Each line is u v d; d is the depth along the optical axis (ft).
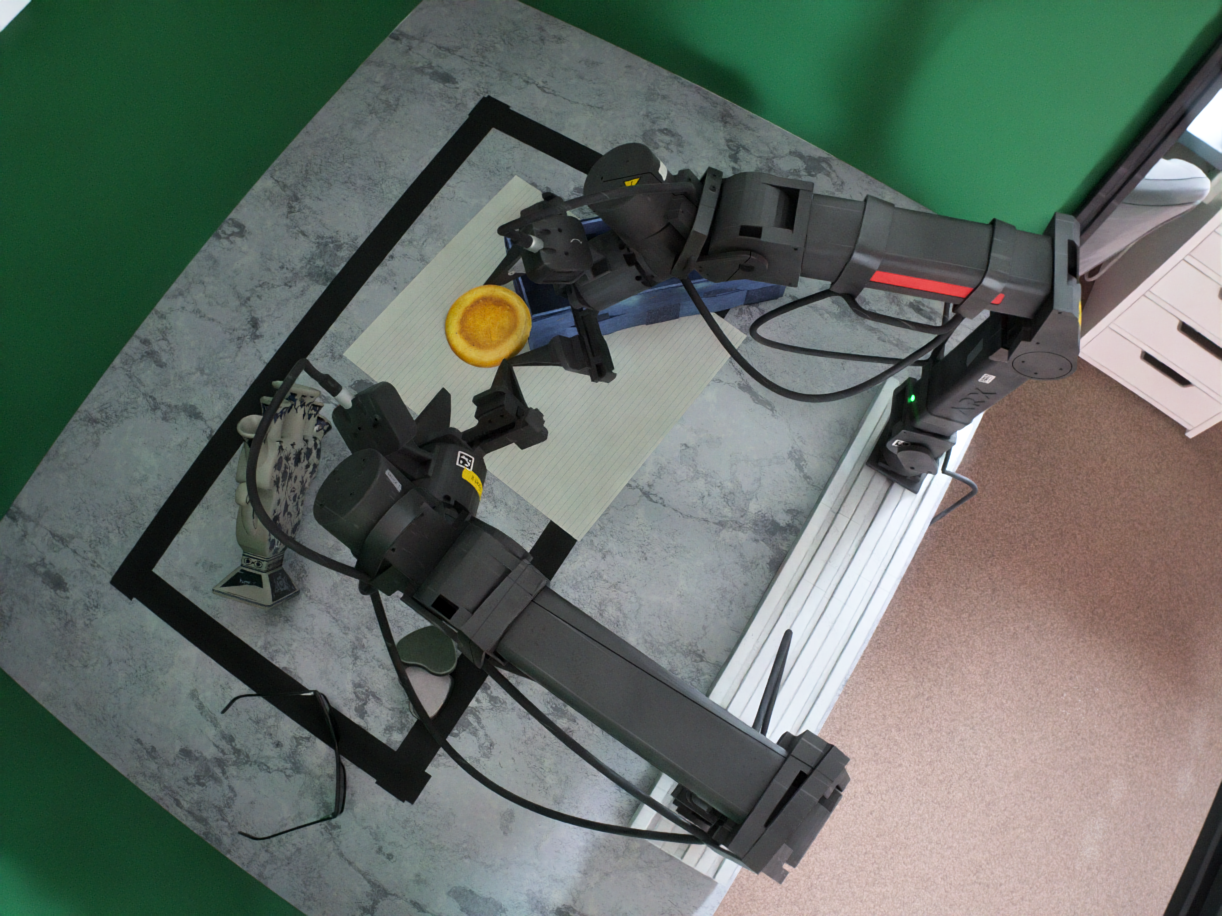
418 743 3.316
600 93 4.154
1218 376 5.623
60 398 3.493
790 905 5.377
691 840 2.098
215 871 2.940
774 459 3.673
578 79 4.175
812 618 3.387
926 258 2.162
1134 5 2.561
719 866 3.121
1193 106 2.642
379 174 3.994
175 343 3.735
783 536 3.585
